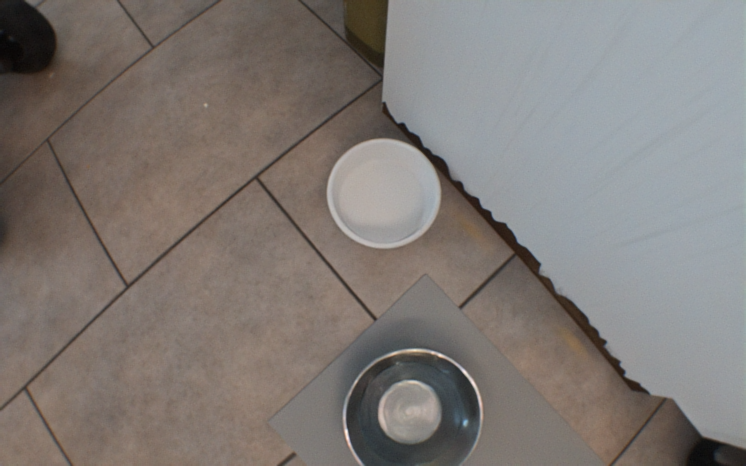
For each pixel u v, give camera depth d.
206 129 0.633
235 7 0.690
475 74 0.388
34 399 0.530
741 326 0.286
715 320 0.311
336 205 0.573
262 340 0.564
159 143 0.627
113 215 0.599
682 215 0.280
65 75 0.658
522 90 0.348
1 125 0.634
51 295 0.568
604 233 0.385
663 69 0.218
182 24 0.682
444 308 0.577
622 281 0.408
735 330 0.295
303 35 0.676
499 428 0.540
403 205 0.602
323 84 0.654
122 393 0.540
